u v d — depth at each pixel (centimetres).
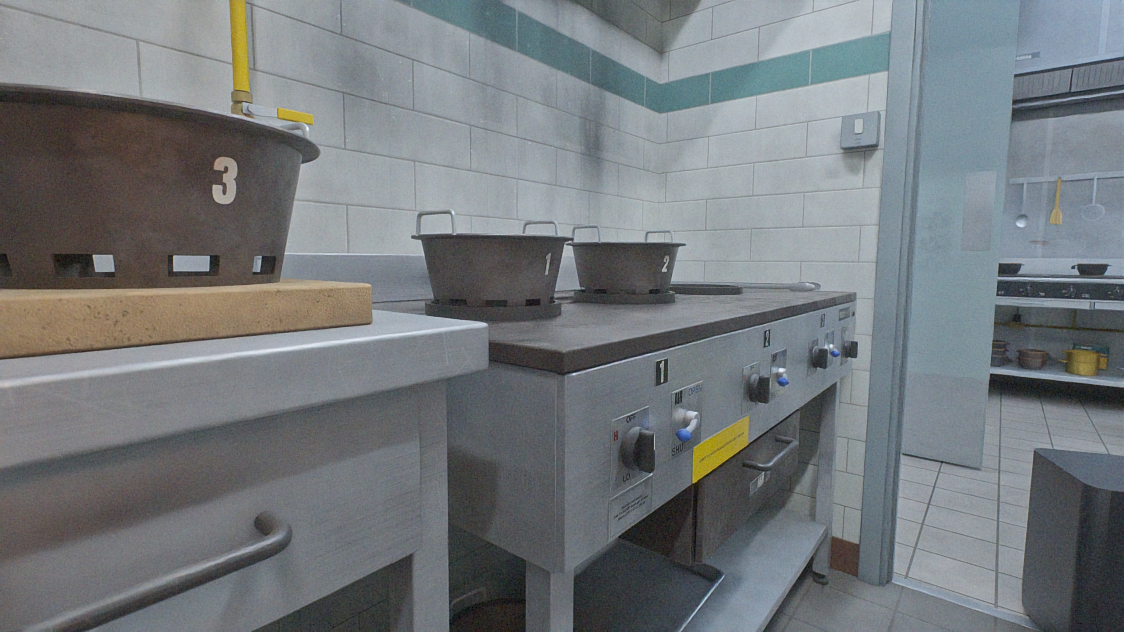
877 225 143.9
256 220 37.7
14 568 24.6
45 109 29.1
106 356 27.7
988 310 226.2
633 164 172.3
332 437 36.1
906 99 137.0
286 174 40.1
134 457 27.8
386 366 36.4
